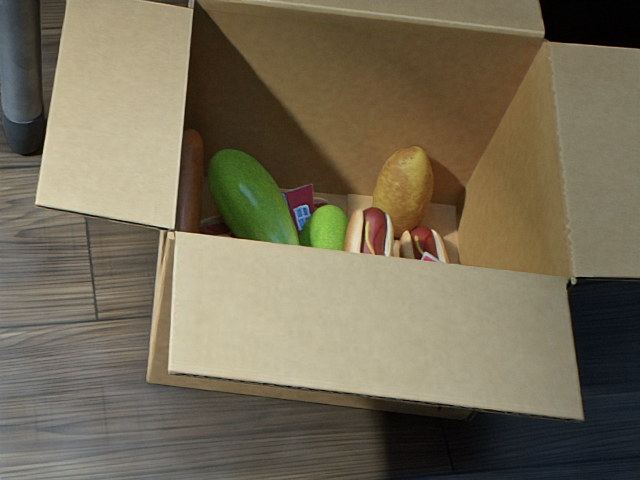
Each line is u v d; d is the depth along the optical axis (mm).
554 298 714
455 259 986
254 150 974
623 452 918
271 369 674
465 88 878
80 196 735
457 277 718
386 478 897
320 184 1006
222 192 893
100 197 736
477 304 708
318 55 863
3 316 948
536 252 796
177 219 914
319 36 845
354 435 913
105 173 745
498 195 894
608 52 815
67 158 747
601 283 992
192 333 684
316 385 670
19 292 959
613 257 734
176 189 745
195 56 879
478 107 895
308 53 862
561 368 686
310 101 910
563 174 766
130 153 755
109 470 889
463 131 923
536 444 917
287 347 683
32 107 963
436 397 670
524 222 827
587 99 796
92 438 901
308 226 916
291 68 879
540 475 905
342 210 1009
